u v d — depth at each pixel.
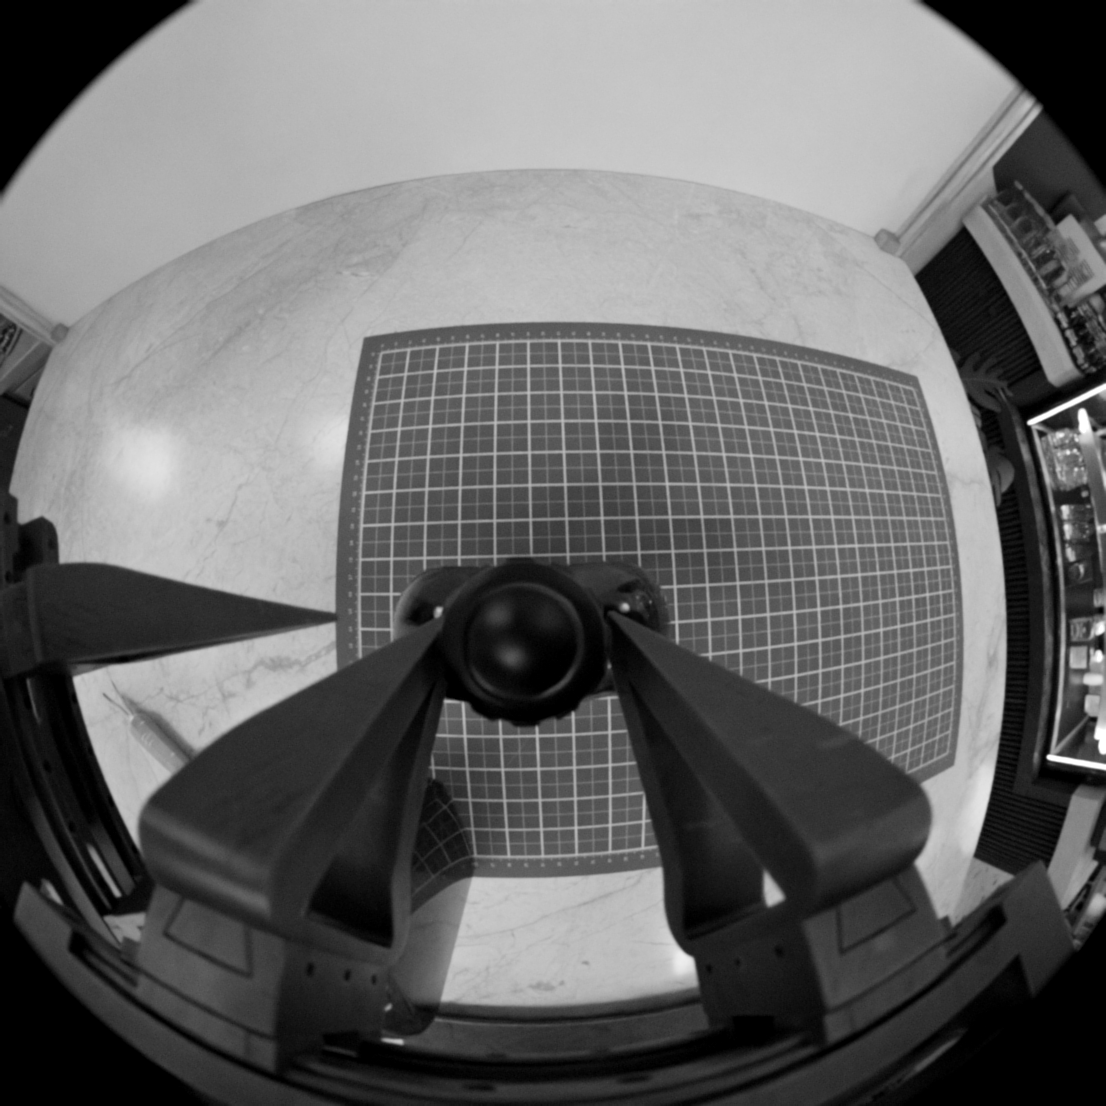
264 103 0.179
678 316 0.328
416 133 0.286
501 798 0.262
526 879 0.254
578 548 0.291
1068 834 0.302
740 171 0.335
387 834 0.057
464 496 0.293
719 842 0.059
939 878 0.247
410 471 0.295
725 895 0.054
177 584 0.063
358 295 0.322
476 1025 0.198
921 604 0.294
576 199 0.351
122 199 0.188
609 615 0.097
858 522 0.303
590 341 0.317
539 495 0.295
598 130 0.302
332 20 0.111
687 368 0.316
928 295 0.965
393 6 0.117
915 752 0.272
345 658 0.273
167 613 0.060
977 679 0.287
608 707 0.275
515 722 0.070
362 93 0.214
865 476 0.310
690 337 0.322
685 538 0.294
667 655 0.074
